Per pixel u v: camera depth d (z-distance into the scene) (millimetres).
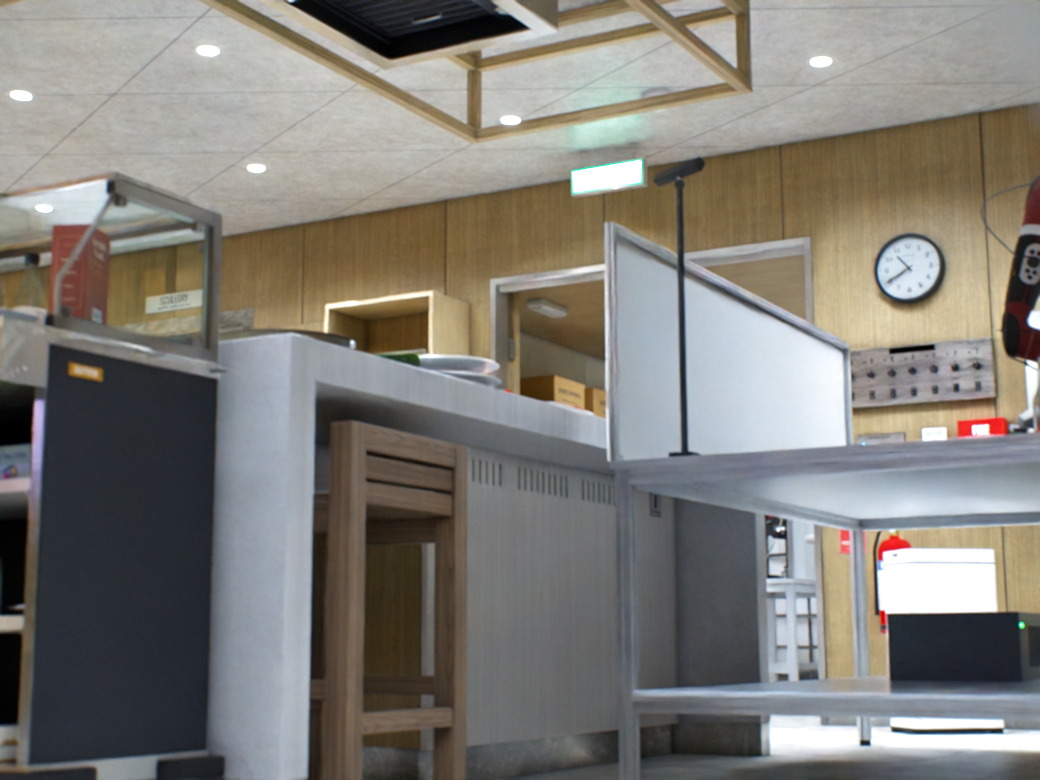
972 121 6756
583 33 5866
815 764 4527
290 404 2939
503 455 4176
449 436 3829
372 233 8247
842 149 7029
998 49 6038
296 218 8391
